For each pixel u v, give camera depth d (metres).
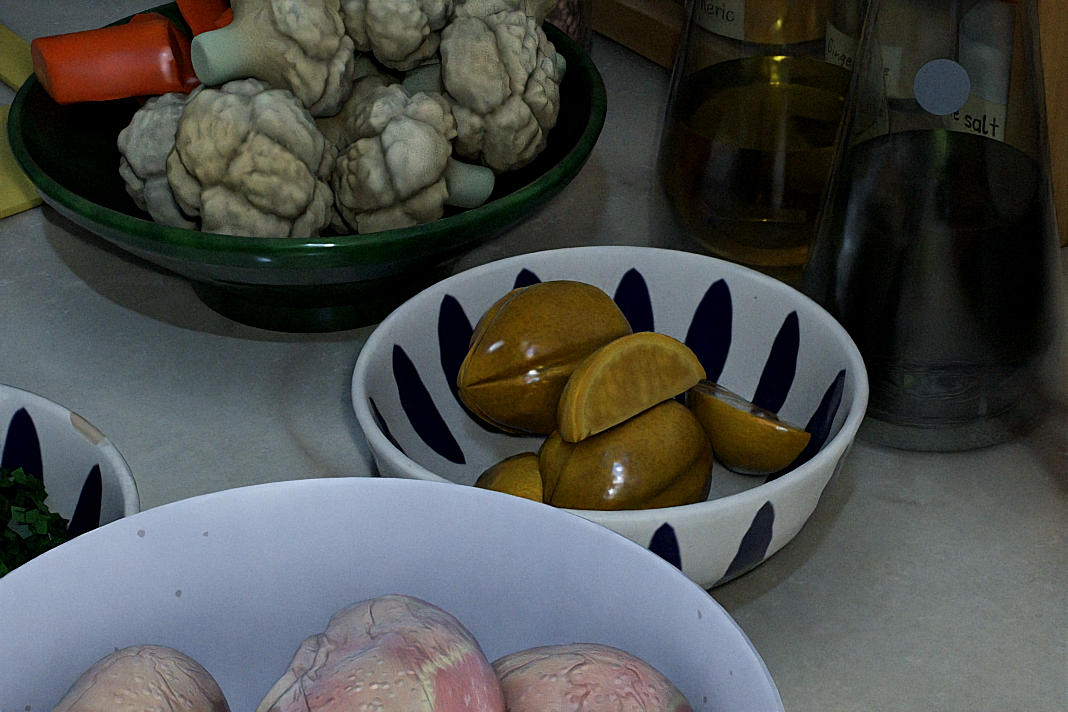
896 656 0.708
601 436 0.708
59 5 1.100
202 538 0.606
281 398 0.828
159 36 0.858
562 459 0.713
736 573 0.693
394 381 0.744
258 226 0.807
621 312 0.744
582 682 0.561
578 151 0.829
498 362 0.724
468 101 0.828
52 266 0.905
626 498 0.704
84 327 0.869
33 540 0.682
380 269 0.800
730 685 0.558
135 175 0.857
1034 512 0.765
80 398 0.830
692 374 0.729
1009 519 0.763
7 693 0.583
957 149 0.748
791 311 0.754
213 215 0.806
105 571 0.596
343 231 0.870
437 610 0.591
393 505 0.609
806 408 0.746
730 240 0.865
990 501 0.771
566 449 0.713
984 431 0.803
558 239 0.915
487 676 0.561
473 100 0.827
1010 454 0.792
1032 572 0.740
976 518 0.763
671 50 1.007
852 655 0.709
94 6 1.099
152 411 0.823
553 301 0.731
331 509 0.610
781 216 0.854
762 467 0.725
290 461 0.797
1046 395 0.820
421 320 0.758
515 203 0.802
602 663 0.565
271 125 0.805
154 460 0.799
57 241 0.921
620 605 0.591
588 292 0.740
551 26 0.912
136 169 0.851
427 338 0.761
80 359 0.851
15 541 0.688
